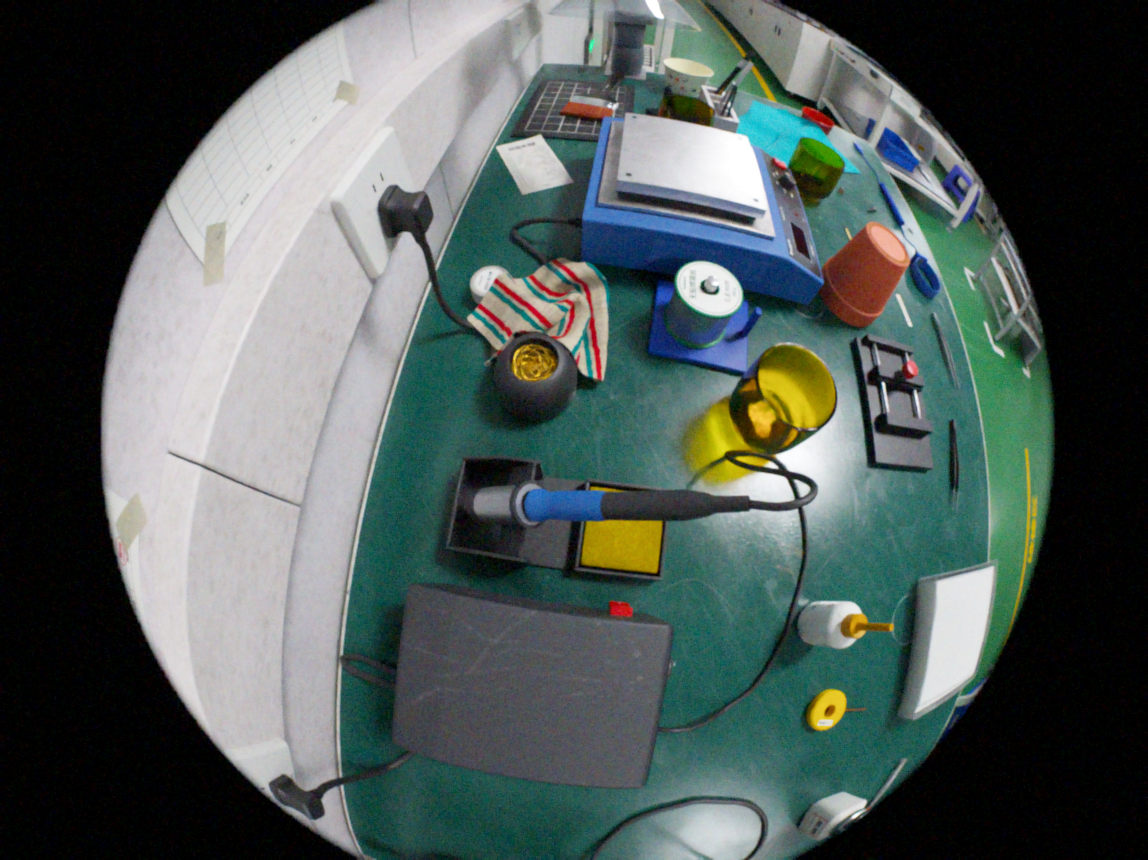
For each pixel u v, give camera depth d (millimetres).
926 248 505
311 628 294
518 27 374
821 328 427
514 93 602
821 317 433
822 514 359
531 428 380
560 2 653
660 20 1592
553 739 215
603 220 373
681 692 308
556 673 230
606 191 380
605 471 369
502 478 361
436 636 236
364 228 239
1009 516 1091
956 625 284
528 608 244
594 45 1275
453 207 496
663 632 240
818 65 1559
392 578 334
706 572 342
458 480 333
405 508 354
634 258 414
